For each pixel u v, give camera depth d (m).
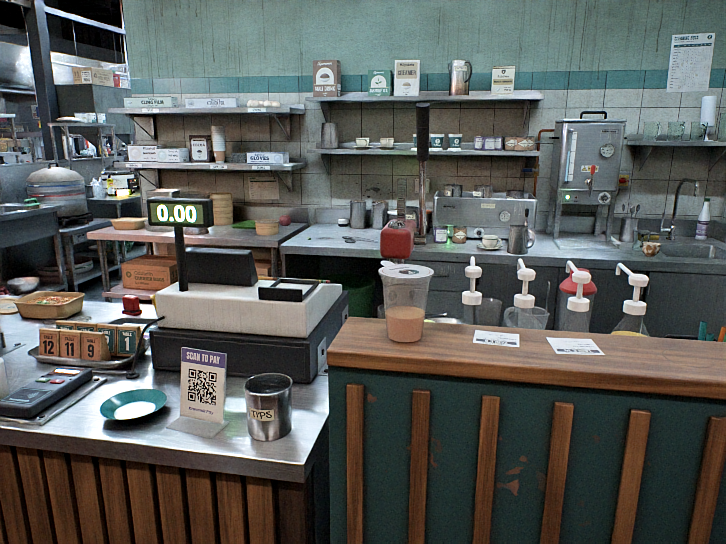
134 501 1.054
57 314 1.631
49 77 5.859
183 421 1.072
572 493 0.863
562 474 0.848
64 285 4.625
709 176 3.013
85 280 4.881
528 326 2.682
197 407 1.064
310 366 1.215
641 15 2.884
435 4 3.063
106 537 1.105
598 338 0.924
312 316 1.255
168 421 1.072
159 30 3.404
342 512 0.957
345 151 3.138
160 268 3.277
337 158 3.389
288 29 3.252
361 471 0.918
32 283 4.371
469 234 2.965
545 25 2.983
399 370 0.856
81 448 1.023
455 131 3.213
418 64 3.023
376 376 0.878
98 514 1.081
